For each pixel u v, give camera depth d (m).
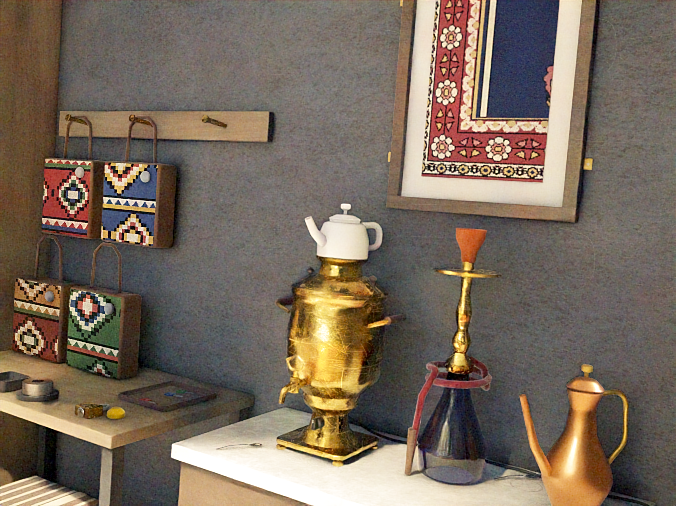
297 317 1.603
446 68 1.718
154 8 2.222
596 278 1.560
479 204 1.668
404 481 1.516
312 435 1.641
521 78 1.625
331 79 1.897
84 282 2.413
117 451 1.658
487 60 1.665
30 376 2.062
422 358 1.777
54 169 2.325
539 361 1.628
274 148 1.997
